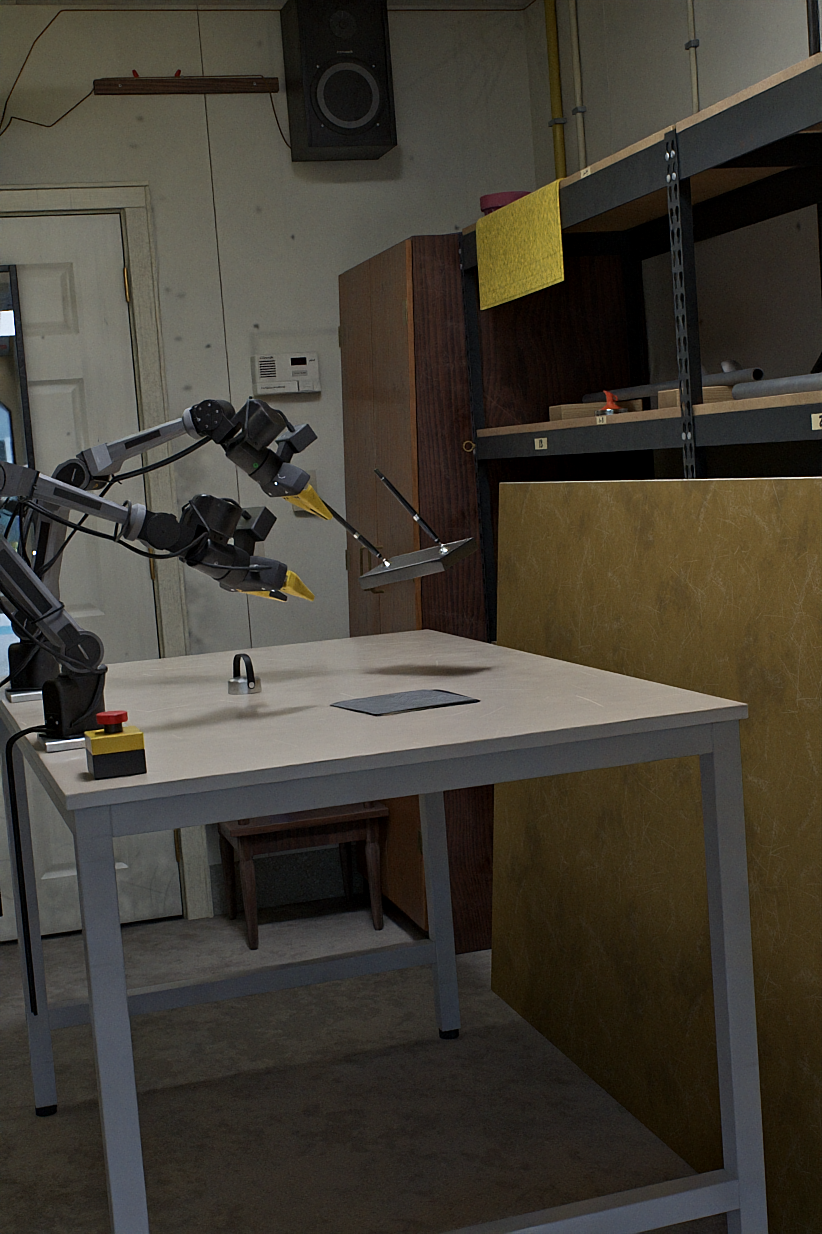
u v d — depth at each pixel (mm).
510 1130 3156
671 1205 2350
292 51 4560
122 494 4689
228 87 4663
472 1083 3405
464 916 4284
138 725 2558
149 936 4673
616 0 4295
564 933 3515
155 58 4632
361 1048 3656
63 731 2387
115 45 4599
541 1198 2861
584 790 3402
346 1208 2879
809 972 2534
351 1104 3342
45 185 4548
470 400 4125
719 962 2370
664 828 3032
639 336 4238
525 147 4948
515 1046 3597
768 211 3539
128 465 4688
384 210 4842
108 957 2076
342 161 4798
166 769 2158
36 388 4613
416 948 3632
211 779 2092
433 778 2196
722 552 2802
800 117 2502
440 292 4151
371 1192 2934
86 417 4648
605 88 4415
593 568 3348
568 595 3480
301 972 3553
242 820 4426
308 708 2601
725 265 3865
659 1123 3061
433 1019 3808
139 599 4723
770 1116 2655
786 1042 2603
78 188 4584
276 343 4781
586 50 4510
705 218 3820
